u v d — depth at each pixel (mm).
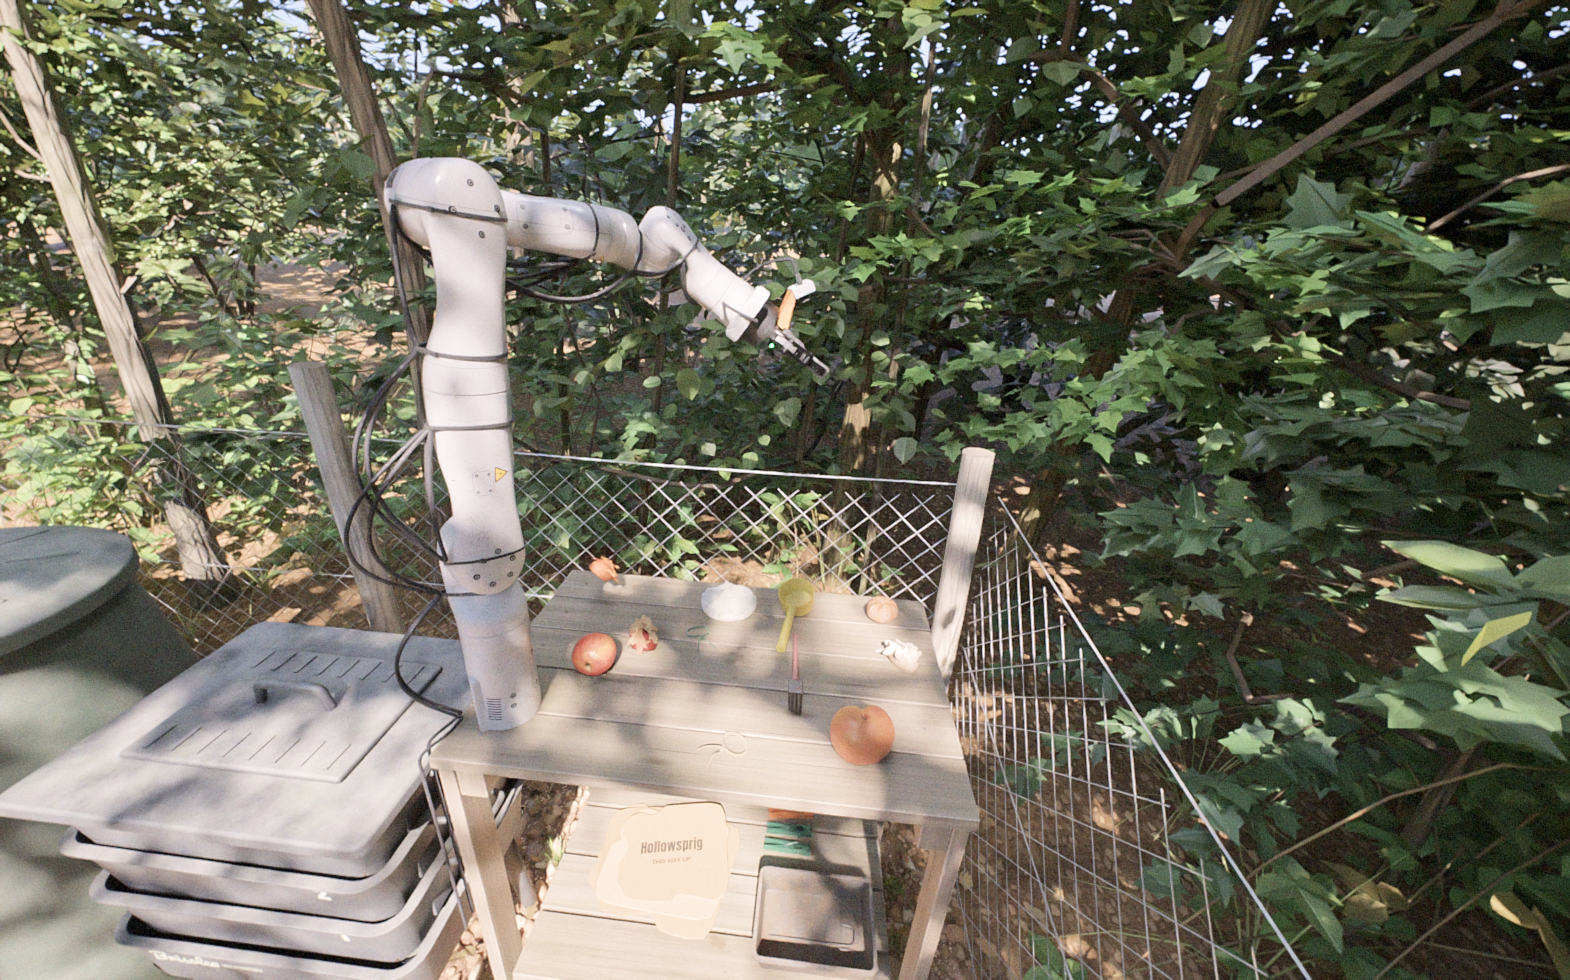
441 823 894
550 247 725
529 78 1164
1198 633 1497
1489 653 570
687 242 838
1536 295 629
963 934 1344
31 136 2121
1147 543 1233
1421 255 668
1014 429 1465
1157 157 1768
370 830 747
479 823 888
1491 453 761
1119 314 1898
